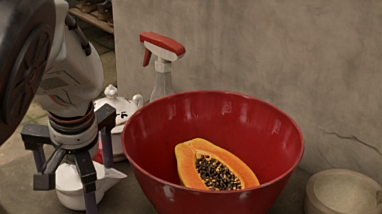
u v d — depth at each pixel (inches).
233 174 35.86
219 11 41.45
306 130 39.30
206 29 43.21
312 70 36.98
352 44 33.98
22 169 40.09
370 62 33.50
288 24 37.08
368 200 35.05
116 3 50.93
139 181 32.27
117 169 40.26
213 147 37.73
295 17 36.44
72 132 29.59
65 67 19.51
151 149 37.25
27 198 37.35
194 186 34.60
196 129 39.09
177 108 38.25
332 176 35.71
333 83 36.09
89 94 27.50
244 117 38.38
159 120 37.63
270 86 40.35
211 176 35.91
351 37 33.86
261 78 40.73
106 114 32.79
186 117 38.71
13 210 36.30
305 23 36.02
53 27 13.87
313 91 37.56
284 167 35.32
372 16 32.31
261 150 37.81
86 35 145.15
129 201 37.25
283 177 30.31
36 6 11.82
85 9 138.10
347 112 36.10
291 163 34.28
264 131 37.57
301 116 39.17
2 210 37.24
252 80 41.49
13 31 11.14
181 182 35.19
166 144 38.26
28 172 39.80
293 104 39.32
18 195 37.61
